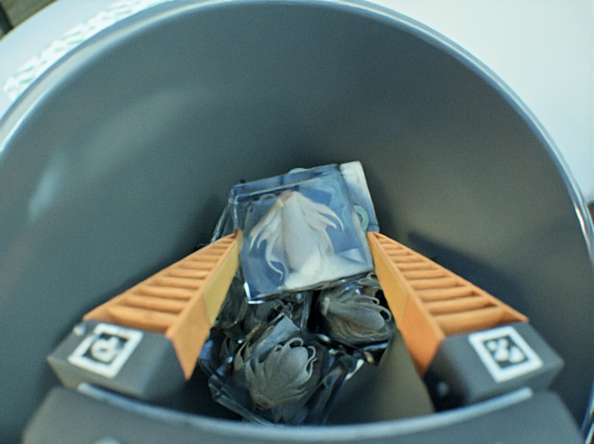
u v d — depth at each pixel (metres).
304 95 0.176
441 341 0.064
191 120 0.148
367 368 0.263
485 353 0.055
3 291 0.055
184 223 0.210
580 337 0.090
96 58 0.076
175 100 0.128
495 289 0.170
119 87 0.095
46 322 0.074
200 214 0.226
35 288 0.072
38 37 0.373
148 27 0.086
